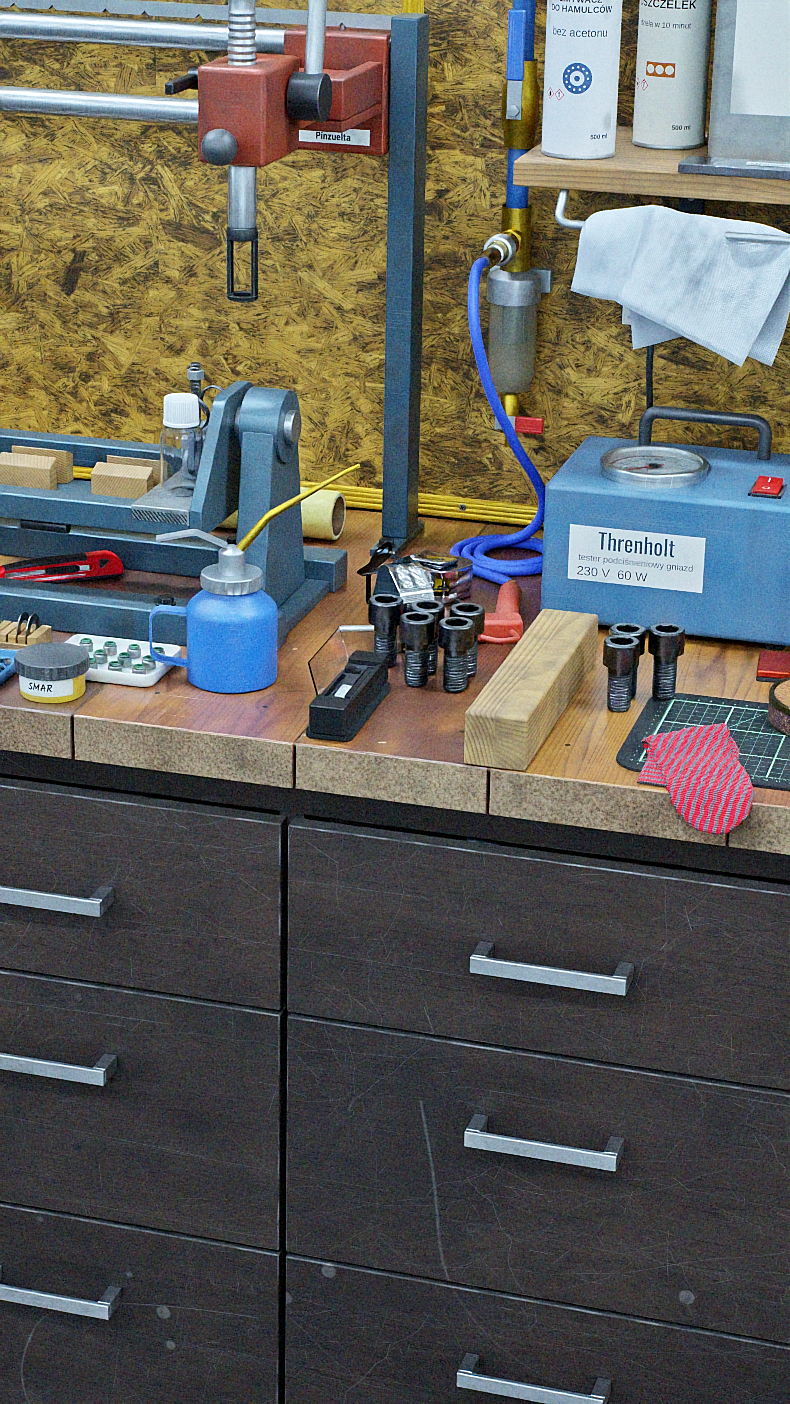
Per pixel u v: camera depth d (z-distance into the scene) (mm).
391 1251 2341
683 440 2629
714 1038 2181
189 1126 2356
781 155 2364
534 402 2659
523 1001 2220
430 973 2235
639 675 2318
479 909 2202
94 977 2331
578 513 2377
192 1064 2333
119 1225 2416
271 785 2178
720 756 2129
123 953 2315
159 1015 2326
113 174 2703
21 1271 2464
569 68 2339
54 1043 2367
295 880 2242
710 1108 2204
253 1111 2332
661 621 2390
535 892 2182
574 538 2386
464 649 2251
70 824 2285
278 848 2236
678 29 2382
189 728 2186
